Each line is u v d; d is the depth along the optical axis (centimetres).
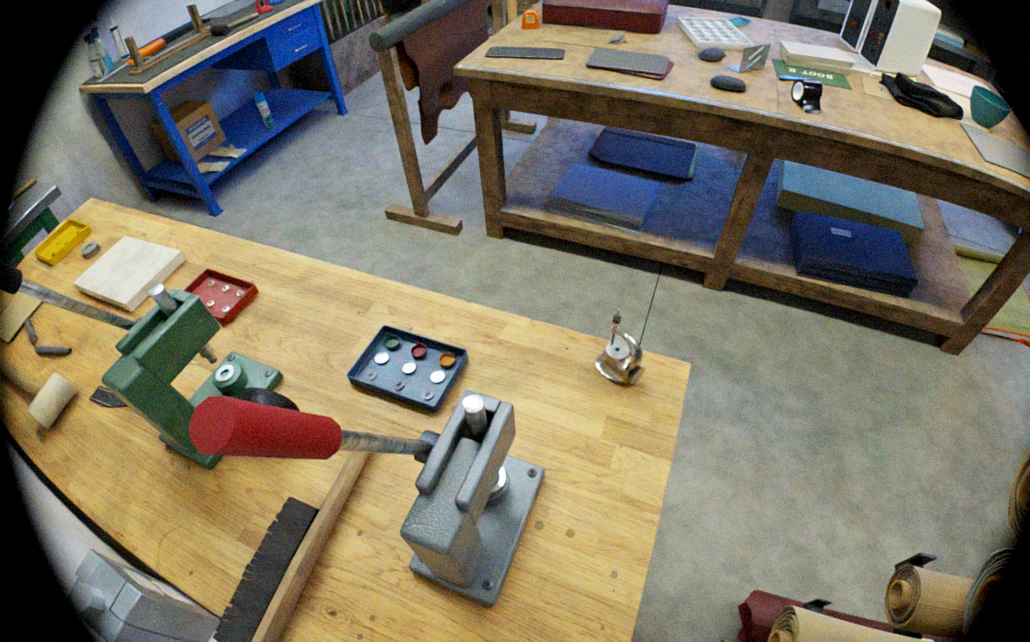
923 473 153.3
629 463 67.7
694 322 201.8
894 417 168.6
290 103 319.3
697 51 183.8
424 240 241.1
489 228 237.4
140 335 58.4
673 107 161.2
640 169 244.5
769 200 229.0
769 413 172.2
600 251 232.8
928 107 152.6
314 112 344.7
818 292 193.5
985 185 134.6
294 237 245.7
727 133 160.6
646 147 258.5
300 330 85.4
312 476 67.1
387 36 174.8
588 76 166.0
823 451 161.3
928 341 191.8
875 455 159.1
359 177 281.5
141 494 64.7
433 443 48.5
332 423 30.3
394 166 288.4
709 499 152.2
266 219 257.2
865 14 179.4
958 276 193.0
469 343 82.6
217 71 299.1
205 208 267.6
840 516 145.9
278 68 271.8
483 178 215.3
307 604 55.8
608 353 75.0
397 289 91.7
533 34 197.8
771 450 162.6
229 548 60.1
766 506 149.7
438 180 249.8
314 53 334.6
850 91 161.8
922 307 181.2
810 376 182.3
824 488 152.5
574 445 69.7
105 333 86.0
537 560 59.4
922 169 141.4
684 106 154.8
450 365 78.5
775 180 240.7
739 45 184.3
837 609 127.6
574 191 220.8
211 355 68.7
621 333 71.6
